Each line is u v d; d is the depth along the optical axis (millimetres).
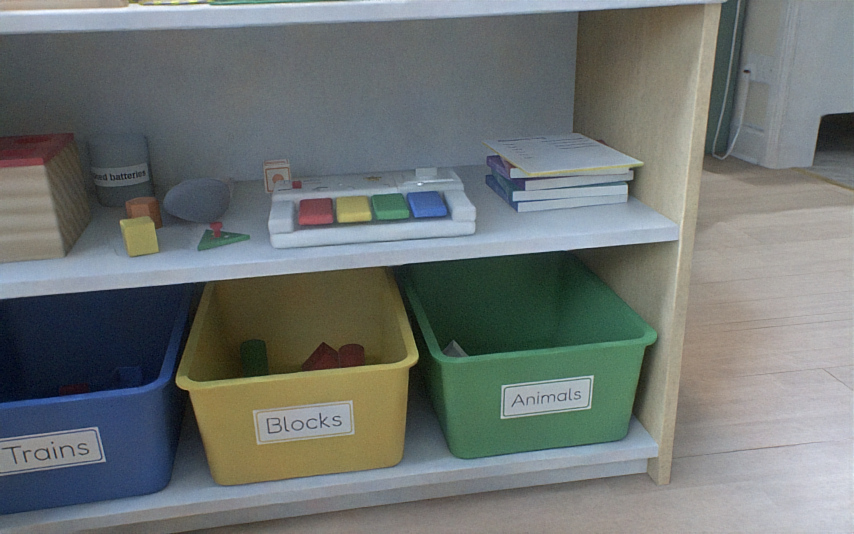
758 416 1171
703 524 952
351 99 1152
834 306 1527
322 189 943
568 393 965
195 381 889
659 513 973
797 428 1139
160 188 1143
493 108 1190
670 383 968
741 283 1651
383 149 1186
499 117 1196
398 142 1186
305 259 842
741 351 1365
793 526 946
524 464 984
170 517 932
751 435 1125
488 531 951
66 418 881
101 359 1196
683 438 1123
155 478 938
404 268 1204
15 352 1158
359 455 961
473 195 1049
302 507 987
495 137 1206
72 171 932
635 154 999
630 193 1024
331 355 1197
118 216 1013
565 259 1236
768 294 1592
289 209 889
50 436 887
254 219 980
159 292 1182
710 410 1190
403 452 985
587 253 1201
